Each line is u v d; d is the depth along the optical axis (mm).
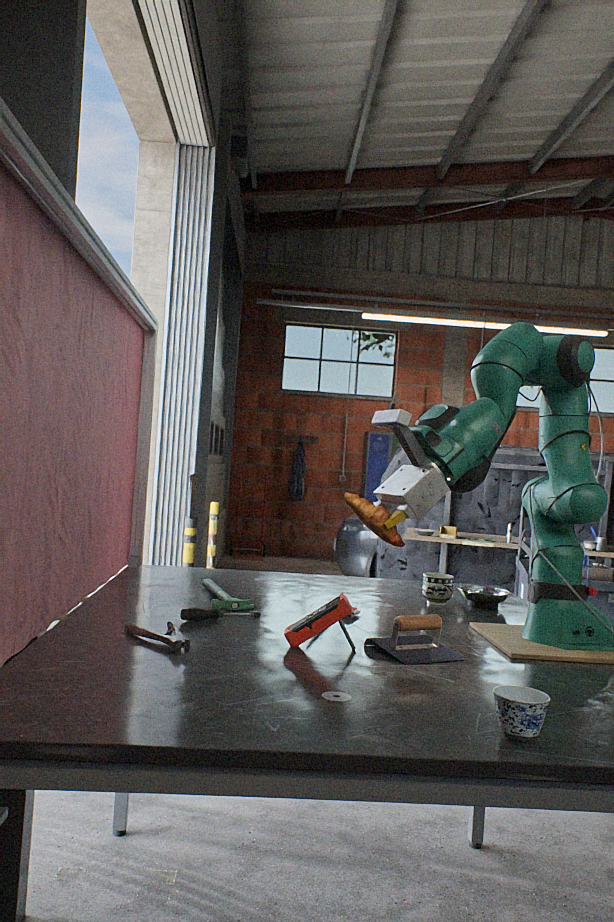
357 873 2362
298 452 9955
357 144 7569
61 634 1509
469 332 10161
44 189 1203
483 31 6053
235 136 6613
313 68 6416
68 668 1280
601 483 4971
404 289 10099
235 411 10043
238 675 1305
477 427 1334
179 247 5468
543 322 9010
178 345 5466
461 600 2251
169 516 5522
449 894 2284
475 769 995
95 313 1782
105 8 3859
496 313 10174
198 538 6464
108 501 2097
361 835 2604
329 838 2568
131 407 2367
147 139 5397
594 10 5827
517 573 4128
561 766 1003
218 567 8744
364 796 996
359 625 1789
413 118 7492
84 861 2327
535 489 1751
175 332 5513
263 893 2219
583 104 7190
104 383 1944
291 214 9985
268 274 10023
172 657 1392
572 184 9675
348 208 9967
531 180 8760
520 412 10200
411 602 2155
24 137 1079
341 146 7991
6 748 954
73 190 2016
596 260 10324
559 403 1678
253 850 2455
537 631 1690
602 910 2264
